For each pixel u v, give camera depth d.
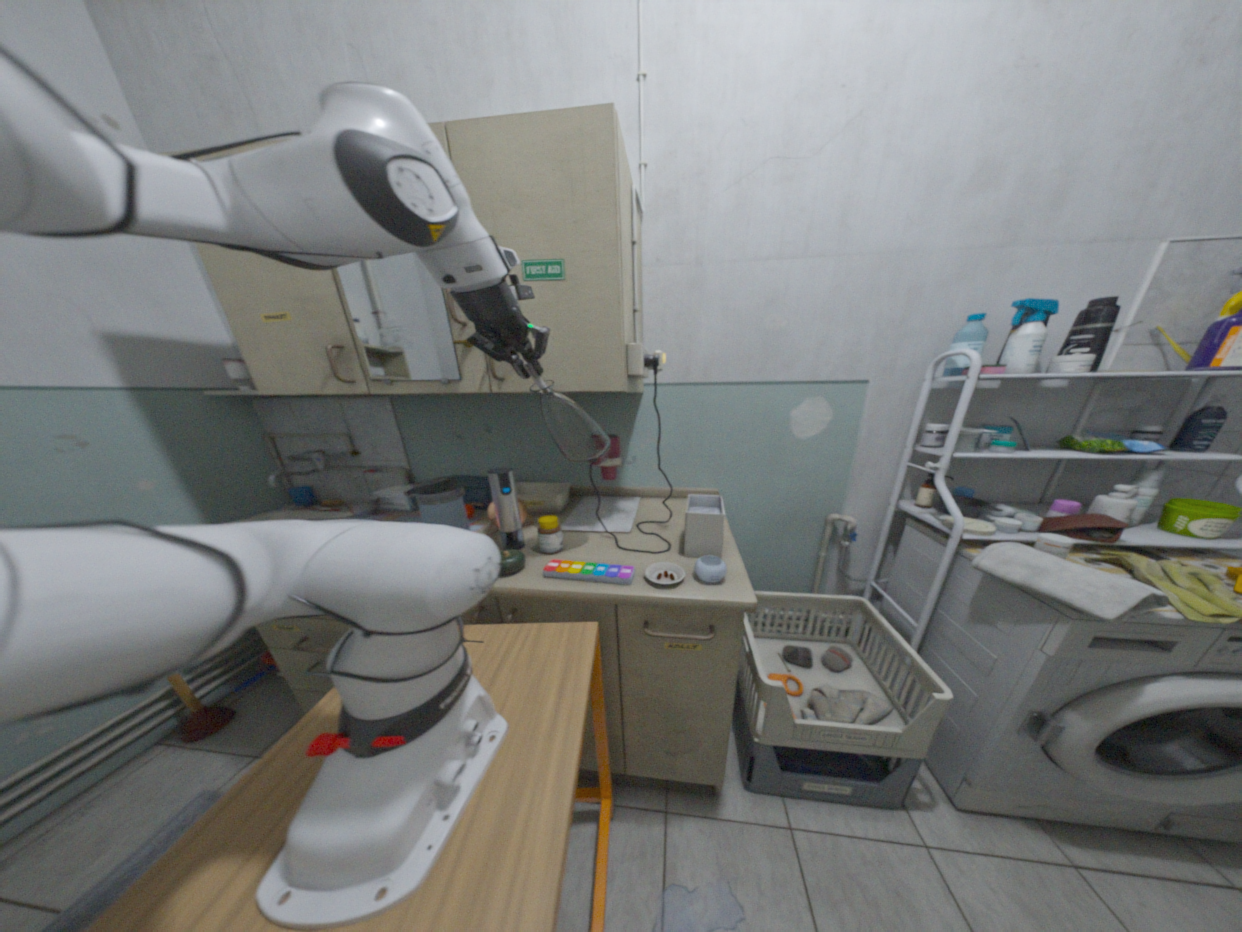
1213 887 0.689
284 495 1.313
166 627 0.161
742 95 0.775
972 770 0.772
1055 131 0.739
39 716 0.148
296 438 1.245
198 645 0.175
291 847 0.276
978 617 0.767
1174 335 0.838
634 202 0.705
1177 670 0.604
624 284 0.649
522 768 0.369
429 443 1.199
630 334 0.743
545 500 0.984
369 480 1.276
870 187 0.809
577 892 0.691
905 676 0.962
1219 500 0.964
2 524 0.765
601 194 0.568
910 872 0.715
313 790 0.301
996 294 0.857
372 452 1.230
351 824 0.281
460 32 0.791
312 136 0.236
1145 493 0.813
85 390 0.868
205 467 1.092
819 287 0.895
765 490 1.119
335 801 0.290
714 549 0.715
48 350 0.816
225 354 1.134
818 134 0.785
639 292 0.882
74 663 0.138
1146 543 0.749
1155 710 0.592
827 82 0.752
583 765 0.840
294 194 0.251
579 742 0.397
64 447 0.840
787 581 1.239
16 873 0.727
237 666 1.184
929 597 0.868
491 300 0.408
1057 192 0.774
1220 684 0.580
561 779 0.358
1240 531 0.989
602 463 0.986
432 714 0.335
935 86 0.735
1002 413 0.955
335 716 0.431
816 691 0.850
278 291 0.690
